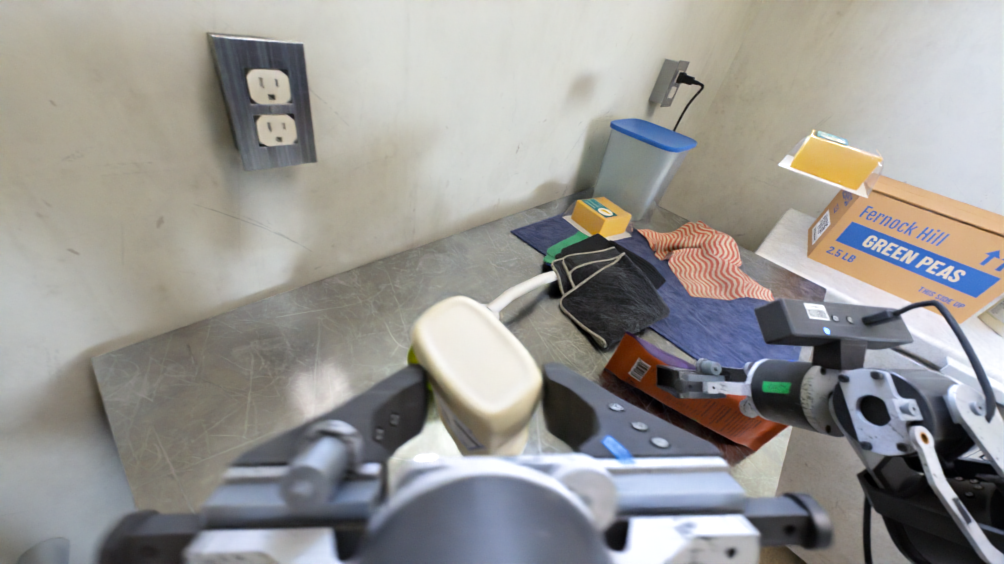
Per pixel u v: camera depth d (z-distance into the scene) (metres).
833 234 0.929
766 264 0.850
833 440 0.972
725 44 1.213
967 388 0.221
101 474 0.461
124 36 0.284
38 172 0.289
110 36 0.279
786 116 1.306
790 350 0.606
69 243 0.325
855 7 1.113
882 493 0.251
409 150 0.533
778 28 1.243
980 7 0.968
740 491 0.096
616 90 0.865
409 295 0.530
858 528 1.004
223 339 0.413
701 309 0.648
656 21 0.828
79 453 0.428
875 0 1.083
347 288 0.516
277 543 0.084
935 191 1.130
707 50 1.131
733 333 0.612
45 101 0.273
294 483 0.084
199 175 0.367
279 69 0.363
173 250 0.386
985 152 1.042
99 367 0.361
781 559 1.184
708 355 0.555
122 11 0.276
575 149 0.876
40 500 0.425
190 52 0.315
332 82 0.409
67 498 0.446
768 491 0.401
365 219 0.543
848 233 0.911
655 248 0.771
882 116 1.151
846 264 0.937
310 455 0.087
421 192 0.594
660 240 0.828
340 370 0.412
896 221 0.851
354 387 0.399
